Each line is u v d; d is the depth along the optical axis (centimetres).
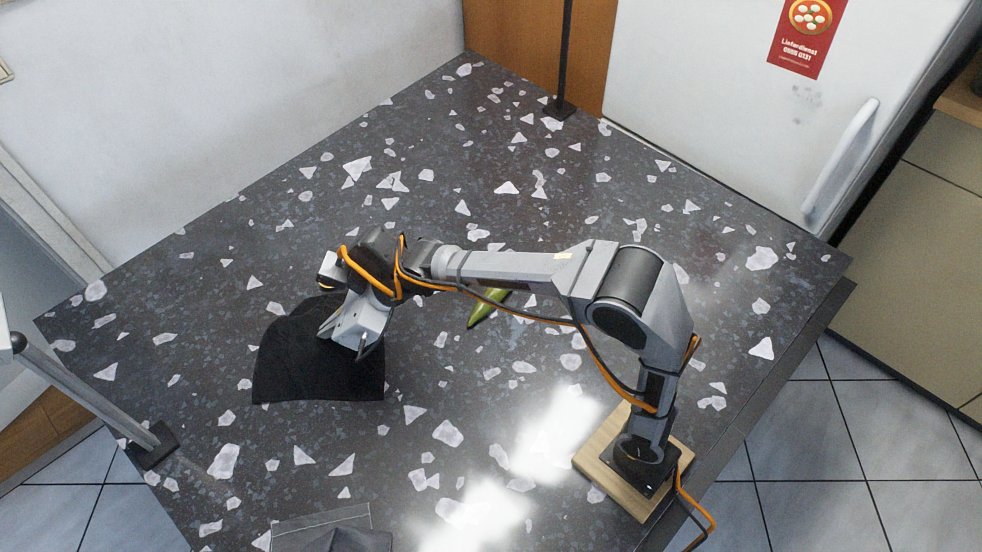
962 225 133.7
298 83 158.5
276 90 155.0
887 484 163.0
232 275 115.3
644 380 67.4
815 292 109.7
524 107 142.6
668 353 60.6
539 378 100.9
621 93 143.6
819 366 184.3
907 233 144.2
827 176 111.9
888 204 143.3
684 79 128.1
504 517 87.9
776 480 164.5
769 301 108.8
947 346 154.7
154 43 127.1
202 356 105.0
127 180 140.3
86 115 125.7
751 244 116.6
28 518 163.4
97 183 135.6
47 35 112.7
